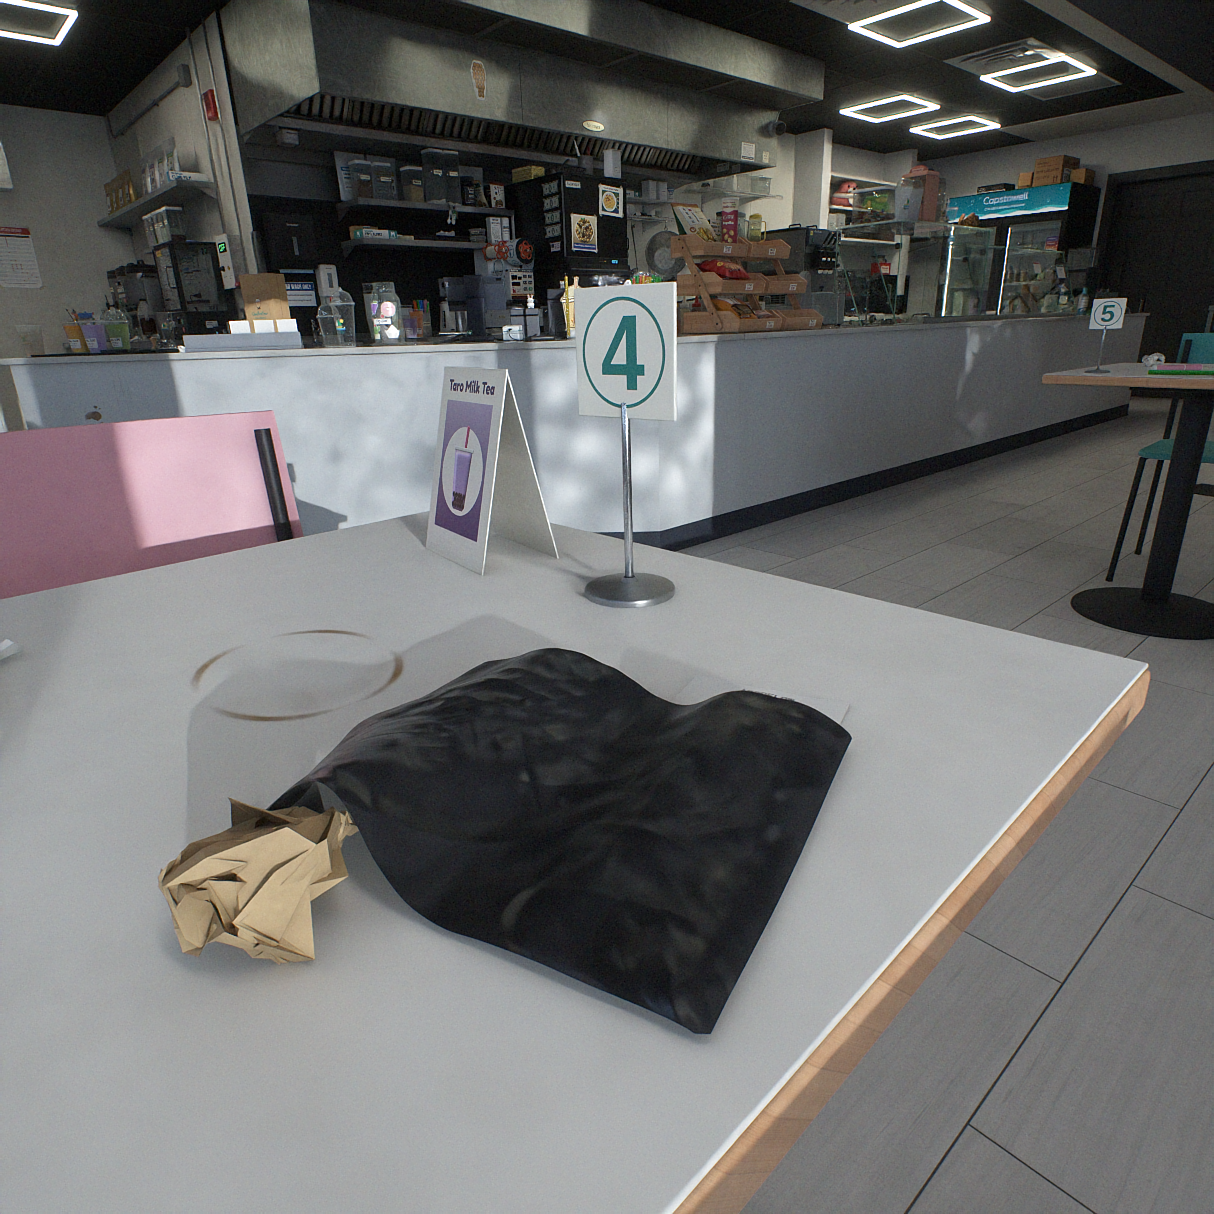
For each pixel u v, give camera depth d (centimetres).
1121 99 673.5
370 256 516.2
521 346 298.1
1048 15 474.1
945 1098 96.8
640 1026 21.0
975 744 34.1
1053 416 583.6
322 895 26.3
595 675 38.0
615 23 426.5
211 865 22.2
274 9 383.4
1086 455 514.4
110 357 307.0
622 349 49.0
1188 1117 93.6
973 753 33.4
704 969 21.7
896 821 29.1
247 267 479.4
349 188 485.2
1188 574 281.7
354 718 38.2
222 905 22.4
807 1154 90.9
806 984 22.2
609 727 35.4
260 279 330.2
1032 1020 107.1
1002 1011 108.6
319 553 66.9
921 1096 97.2
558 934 23.1
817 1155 90.7
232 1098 19.4
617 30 428.4
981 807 29.8
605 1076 19.6
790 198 781.3
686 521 332.8
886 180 875.5
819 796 29.8
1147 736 176.7
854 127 742.9
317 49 366.2
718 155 551.8
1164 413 701.3
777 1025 20.9
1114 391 662.5
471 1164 17.7
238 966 23.4
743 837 26.9
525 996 22.1
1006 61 547.5
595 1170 17.5
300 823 25.5
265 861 22.6
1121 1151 90.1
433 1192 17.1
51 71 516.6
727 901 24.2
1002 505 389.9
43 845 29.4
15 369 312.5
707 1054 20.1
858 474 417.2
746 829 27.2
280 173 468.7
